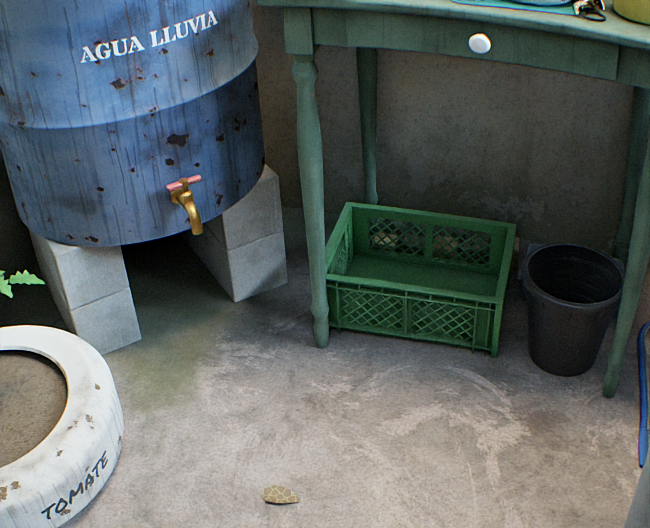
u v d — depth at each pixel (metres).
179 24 1.428
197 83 1.537
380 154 2.117
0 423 1.660
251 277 2.025
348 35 1.345
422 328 1.903
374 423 1.779
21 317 2.073
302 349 1.935
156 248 2.223
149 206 1.667
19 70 1.443
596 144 1.913
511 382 1.838
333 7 1.293
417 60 1.894
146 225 1.697
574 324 1.708
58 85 1.450
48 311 2.080
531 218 2.124
